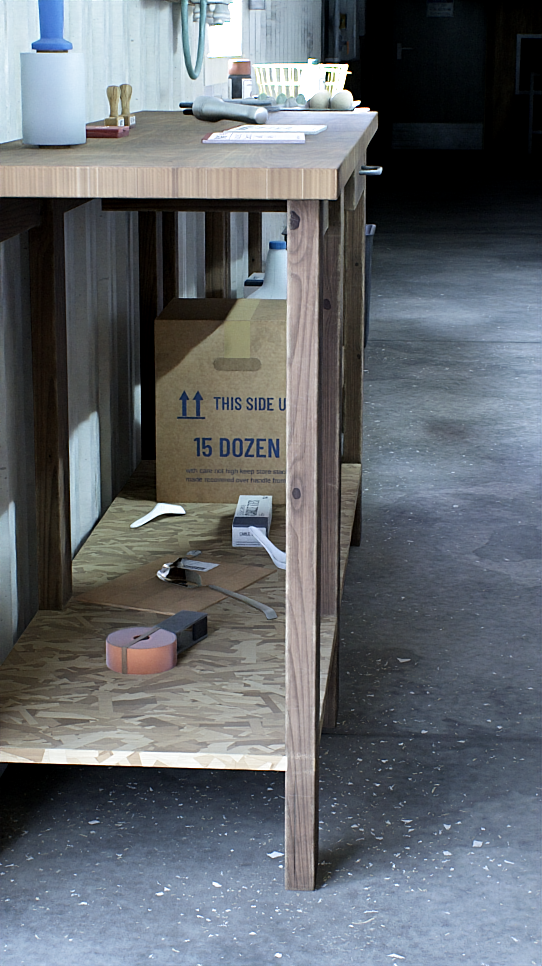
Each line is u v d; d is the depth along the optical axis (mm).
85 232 3369
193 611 2807
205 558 3236
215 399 3577
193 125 3240
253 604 2919
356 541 4008
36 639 2794
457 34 18620
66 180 2161
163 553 3267
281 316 3592
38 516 2905
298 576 2286
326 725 2945
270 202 3302
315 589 2289
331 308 2799
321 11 10748
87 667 2669
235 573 3132
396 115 18839
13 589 2822
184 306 3726
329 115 3713
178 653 2723
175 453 3605
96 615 2912
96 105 3534
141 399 3975
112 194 2160
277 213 7888
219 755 2346
